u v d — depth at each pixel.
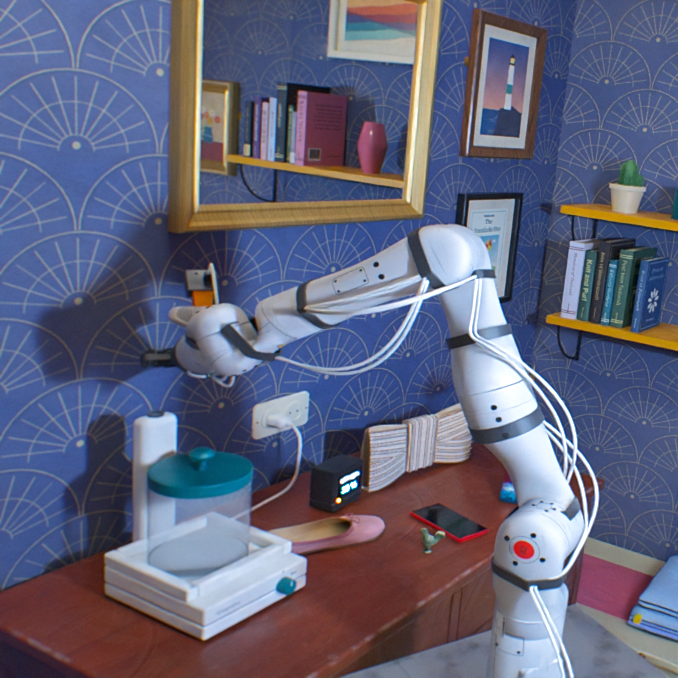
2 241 1.206
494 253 2.295
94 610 1.276
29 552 1.350
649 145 2.362
